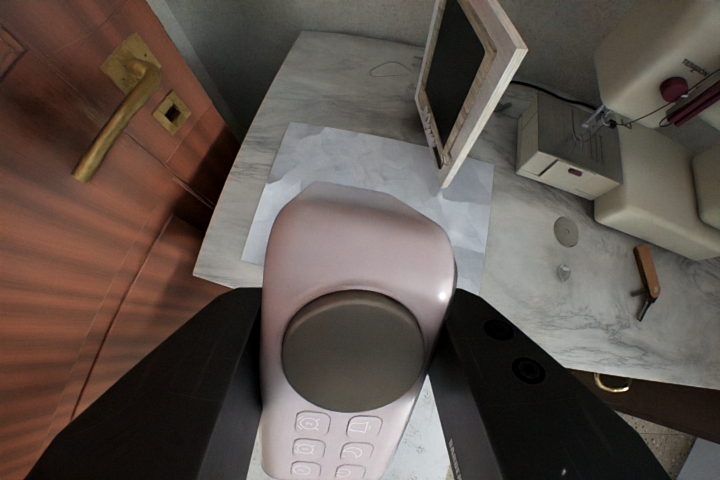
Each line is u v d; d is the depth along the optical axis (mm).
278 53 532
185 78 294
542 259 356
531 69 419
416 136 392
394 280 65
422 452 370
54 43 147
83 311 303
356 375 65
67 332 285
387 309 61
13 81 134
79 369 333
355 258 64
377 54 429
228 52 543
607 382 759
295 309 64
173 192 392
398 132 394
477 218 367
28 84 145
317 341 62
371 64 423
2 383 206
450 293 70
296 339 61
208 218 508
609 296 344
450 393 68
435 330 71
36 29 130
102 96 212
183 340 66
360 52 430
